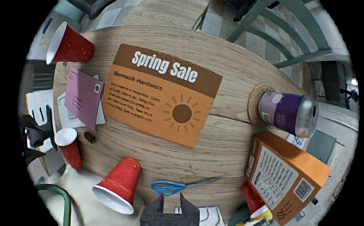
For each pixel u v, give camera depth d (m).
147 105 0.177
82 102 0.158
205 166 0.213
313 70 0.969
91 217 0.069
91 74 0.153
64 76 0.138
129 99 0.172
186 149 0.201
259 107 0.174
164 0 0.352
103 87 0.163
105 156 0.193
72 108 0.156
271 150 0.141
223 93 0.184
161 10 0.370
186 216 0.104
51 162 0.276
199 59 0.169
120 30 0.141
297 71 0.949
